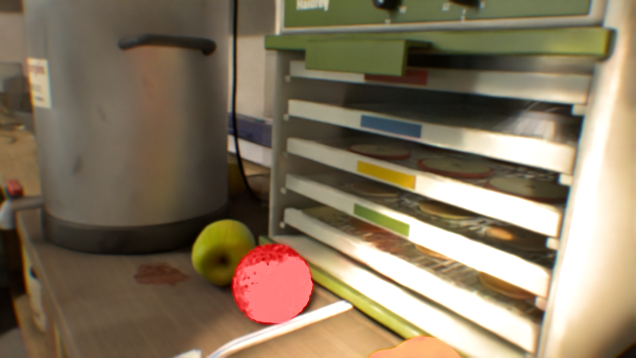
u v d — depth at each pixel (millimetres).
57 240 546
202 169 567
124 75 490
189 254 549
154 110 509
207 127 562
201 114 550
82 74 486
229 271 458
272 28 1266
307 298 406
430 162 463
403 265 401
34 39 501
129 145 509
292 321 401
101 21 473
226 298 453
